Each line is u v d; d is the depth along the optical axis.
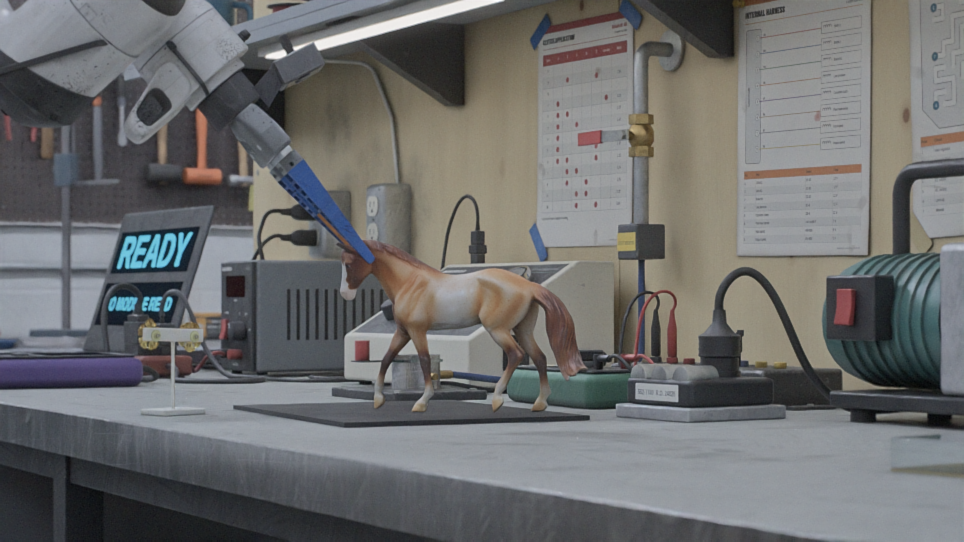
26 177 5.639
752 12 2.077
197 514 1.606
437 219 2.699
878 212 1.903
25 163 5.638
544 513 1.054
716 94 2.136
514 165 2.516
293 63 1.705
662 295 2.223
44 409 1.855
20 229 5.649
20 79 1.580
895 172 1.882
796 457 1.273
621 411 1.709
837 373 1.859
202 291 5.931
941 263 1.552
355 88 2.929
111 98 5.771
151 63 1.671
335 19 2.471
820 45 1.978
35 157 5.653
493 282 1.695
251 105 1.684
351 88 2.942
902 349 1.597
